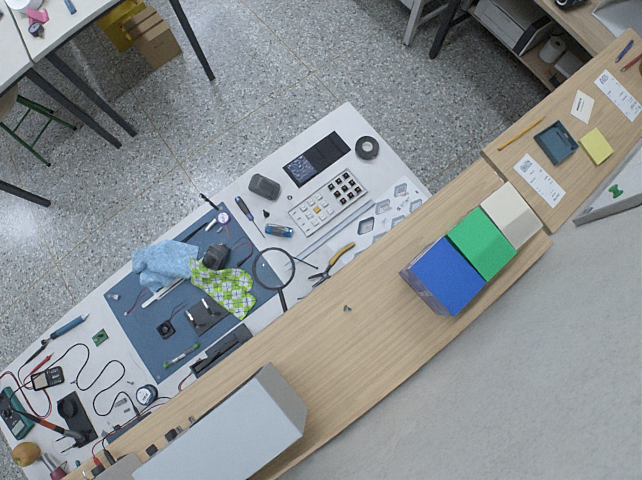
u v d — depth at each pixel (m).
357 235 0.912
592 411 0.226
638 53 0.803
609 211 0.523
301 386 0.556
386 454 0.402
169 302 0.877
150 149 1.768
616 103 0.764
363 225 0.917
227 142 1.770
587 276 0.422
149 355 0.848
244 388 0.429
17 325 1.575
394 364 0.562
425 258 0.507
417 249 0.601
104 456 0.526
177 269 0.863
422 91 1.826
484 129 1.779
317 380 0.558
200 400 0.551
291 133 1.777
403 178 0.943
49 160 1.768
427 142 1.763
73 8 1.038
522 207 0.553
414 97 1.818
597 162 0.720
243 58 1.879
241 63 1.872
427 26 1.922
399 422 0.462
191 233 0.905
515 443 0.261
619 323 0.288
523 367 0.360
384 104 1.809
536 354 0.363
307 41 1.899
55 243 1.667
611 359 0.257
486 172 0.630
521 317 0.478
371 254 0.600
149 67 1.880
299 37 1.906
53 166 1.759
